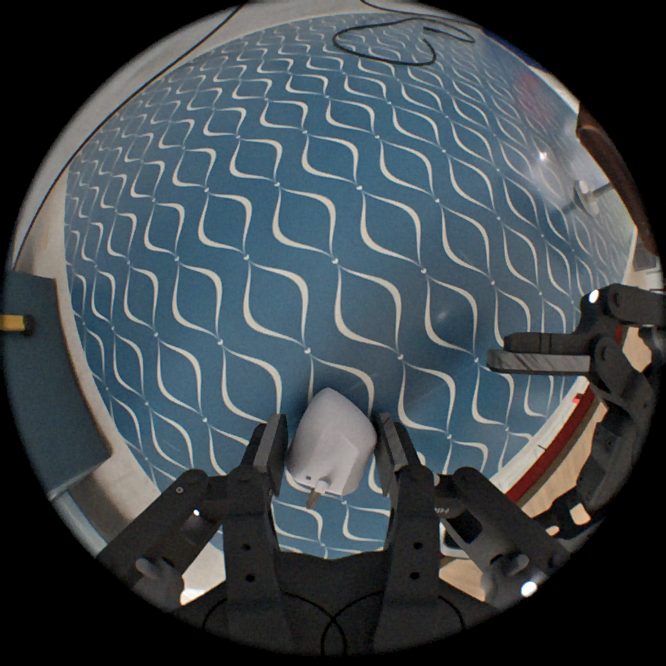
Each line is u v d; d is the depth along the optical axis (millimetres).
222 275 120
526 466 919
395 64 125
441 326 121
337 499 118
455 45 128
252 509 53
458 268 121
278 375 119
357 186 121
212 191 121
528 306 121
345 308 120
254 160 121
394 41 126
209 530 55
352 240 121
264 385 119
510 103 126
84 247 119
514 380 120
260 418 119
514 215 122
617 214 126
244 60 124
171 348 119
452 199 122
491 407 120
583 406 194
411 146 122
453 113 124
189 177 121
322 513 118
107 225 120
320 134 122
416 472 67
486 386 120
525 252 122
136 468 119
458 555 56
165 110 122
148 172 121
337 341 120
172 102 122
